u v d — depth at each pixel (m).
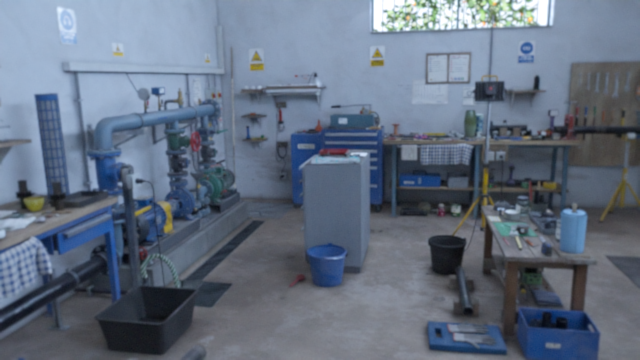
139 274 3.347
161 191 4.899
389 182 6.153
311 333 3.025
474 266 4.041
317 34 5.967
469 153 5.172
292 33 6.023
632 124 5.465
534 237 3.113
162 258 3.485
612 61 5.413
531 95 5.636
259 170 6.454
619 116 5.475
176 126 4.319
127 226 3.267
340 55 5.964
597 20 5.363
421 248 4.493
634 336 2.915
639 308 3.261
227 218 4.975
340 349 2.839
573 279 2.847
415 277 3.842
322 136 5.590
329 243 3.888
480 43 5.635
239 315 3.277
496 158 5.178
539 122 5.679
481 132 5.504
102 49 3.946
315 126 6.195
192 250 4.204
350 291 3.613
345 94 6.044
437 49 5.737
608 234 4.779
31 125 3.236
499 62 5.636
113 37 4.084
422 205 5.815
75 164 3.659
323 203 3.876
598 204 5.731
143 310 3.237
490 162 5.872
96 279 3.685
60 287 2.916
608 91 5.447
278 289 3.673
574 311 2.833
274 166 6.403
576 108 5.507
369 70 5.933
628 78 5.349
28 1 3.192
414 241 4.690
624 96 5.426
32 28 3.229
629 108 5.440
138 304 3.212
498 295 3.497
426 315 3.224
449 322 3.046
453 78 5.754
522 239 3.080
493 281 3.738
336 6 5.861
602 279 3.734
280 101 6.218
